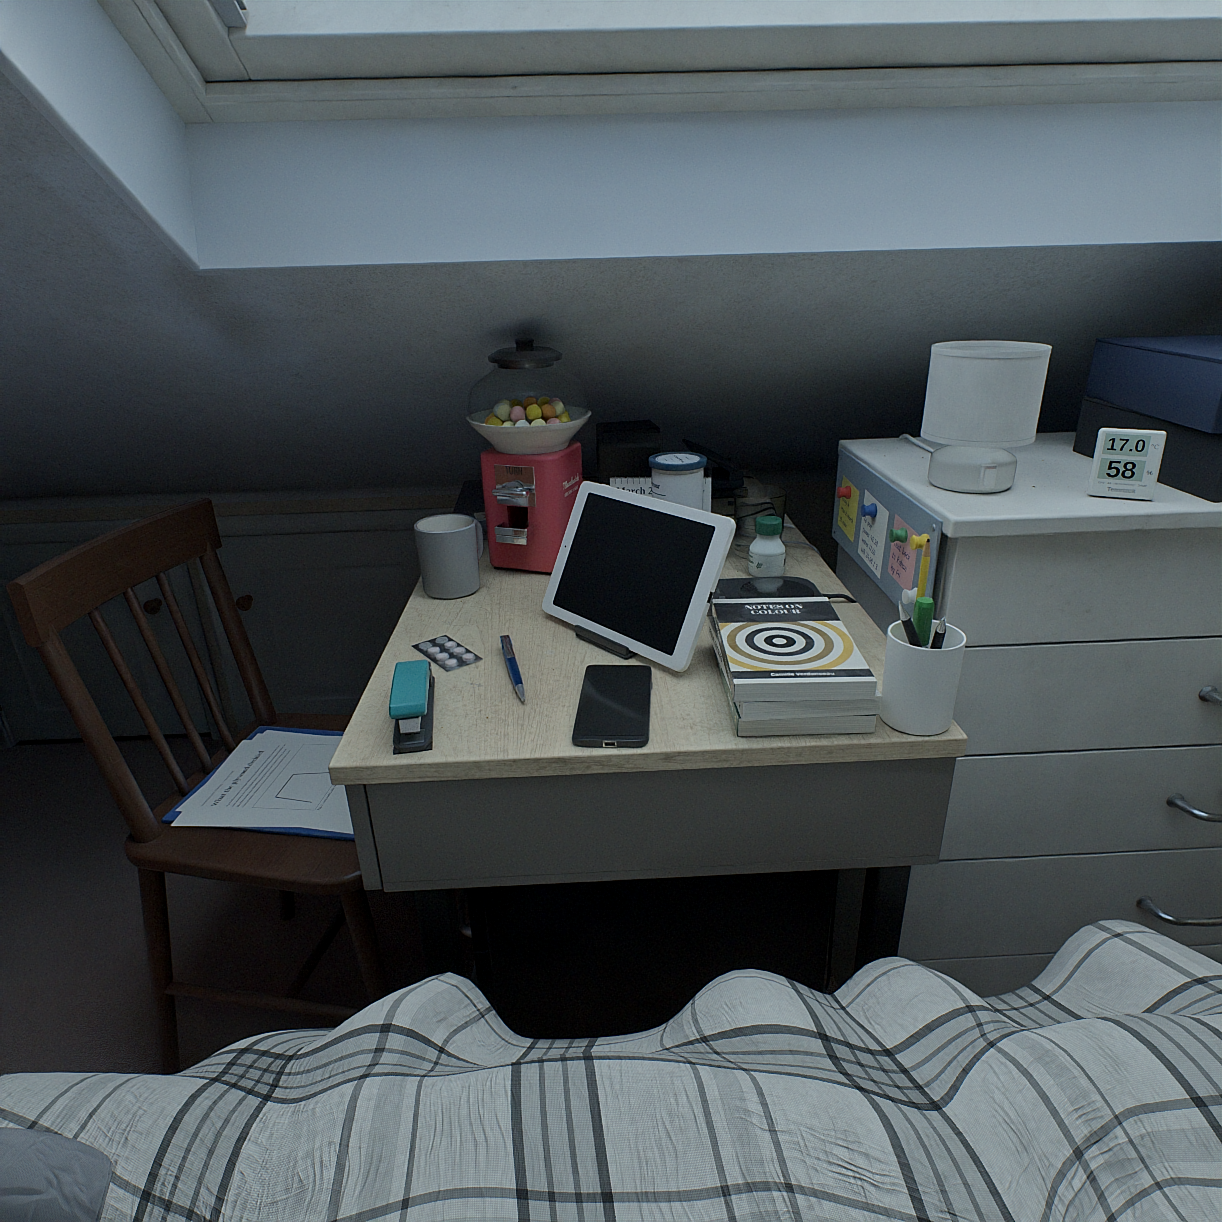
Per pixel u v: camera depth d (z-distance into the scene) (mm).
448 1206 510
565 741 767
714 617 898
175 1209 512
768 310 1100
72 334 1081
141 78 827
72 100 711
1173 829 1035
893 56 889
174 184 887
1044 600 896
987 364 852
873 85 903
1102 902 1079
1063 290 1079
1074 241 966
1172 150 956
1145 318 1175
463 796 763
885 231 957
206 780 1182
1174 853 1051
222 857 1037
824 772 770
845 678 741
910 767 772
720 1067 592
